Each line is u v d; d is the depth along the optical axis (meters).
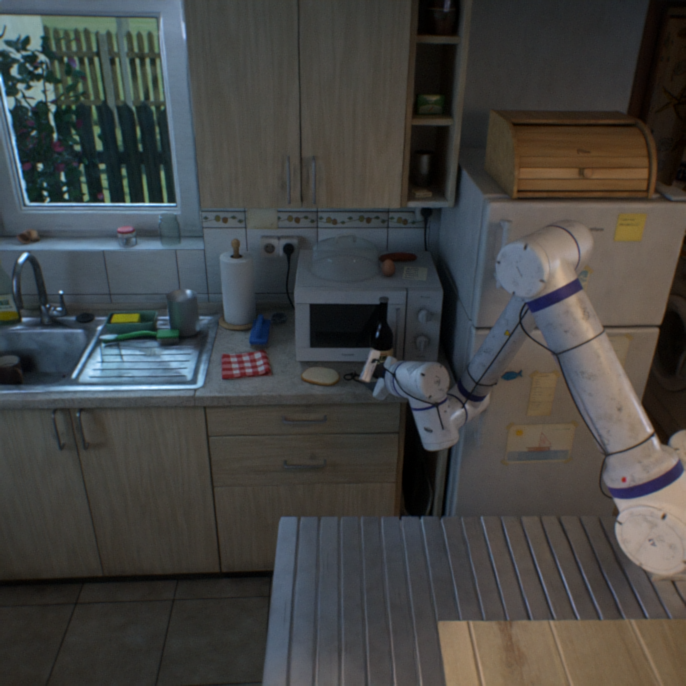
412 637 1.456
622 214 1.803
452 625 1.469
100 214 2.467
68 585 2.465
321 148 1.978
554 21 2.158
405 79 1.905
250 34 1.825
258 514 2.294
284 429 2.139
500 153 1.880
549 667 1.386
